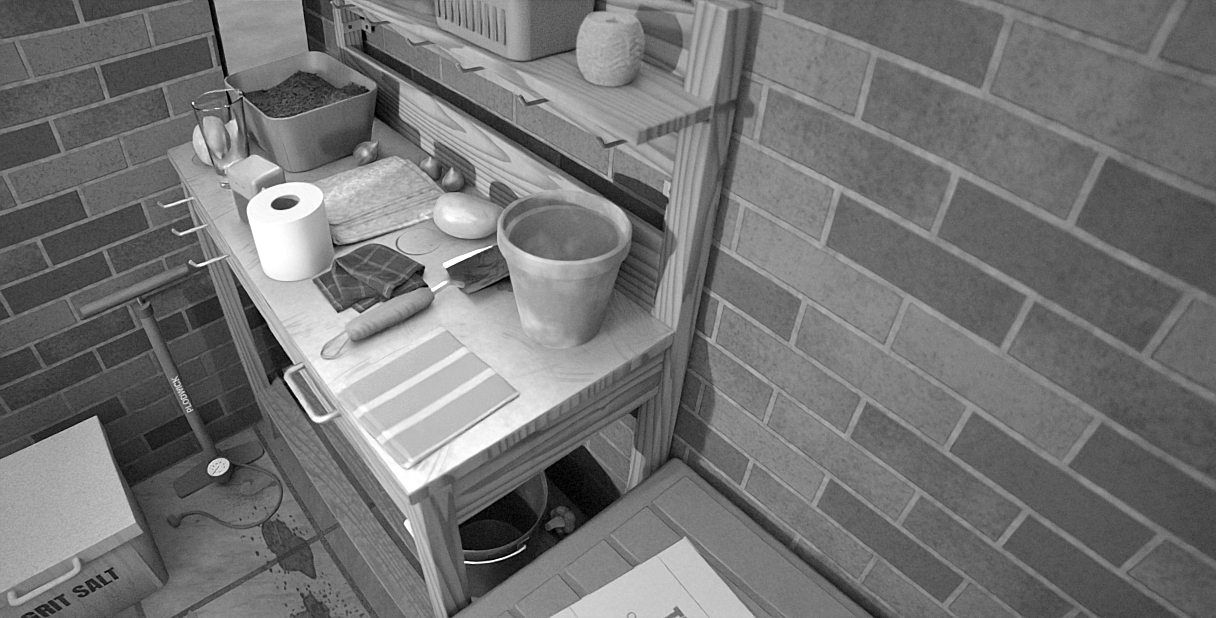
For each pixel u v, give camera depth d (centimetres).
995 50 51.4
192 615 134.6
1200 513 51.2
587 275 77.0
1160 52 42.1
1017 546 67.6
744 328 88.7
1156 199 45.9
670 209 82.2
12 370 124.6
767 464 95.7
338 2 130.3
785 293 81.0
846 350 77.1
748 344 89.3
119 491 125.1
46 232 117.8
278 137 111.1
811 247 75.3
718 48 67.1
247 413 176.6
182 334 151.3
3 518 116.3
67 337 130.4
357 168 116.9
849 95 64.1
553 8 74.5
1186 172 43.7
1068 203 51.6
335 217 104.0
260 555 148.9
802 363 83.2
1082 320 54.1
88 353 135.6
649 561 92.0
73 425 140.3
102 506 122.0
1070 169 50.4
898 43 57.9
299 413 160.5
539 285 79.0
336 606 141.2
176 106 125.3
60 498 121.4
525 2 71.6
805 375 83.6
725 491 106.0
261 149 124.4
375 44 137.0
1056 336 56.6
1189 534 52.5
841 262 73.0
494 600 86.8
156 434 158.3
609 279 81.3
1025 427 62.3
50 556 112.6
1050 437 60.4
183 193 135.5
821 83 66.0
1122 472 55.5
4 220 111.3
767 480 97.1
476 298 93.6
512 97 107.4
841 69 63.6
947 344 66.3
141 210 130.3
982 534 70.8
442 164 122.2
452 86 119.9
